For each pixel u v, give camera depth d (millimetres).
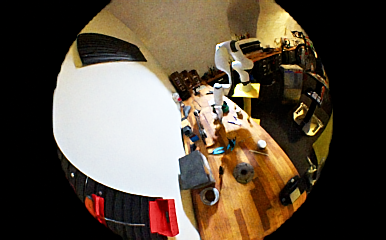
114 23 270
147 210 140
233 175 388
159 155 414
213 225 196
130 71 471
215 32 1342
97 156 127
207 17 954
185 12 760
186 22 980
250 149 443
